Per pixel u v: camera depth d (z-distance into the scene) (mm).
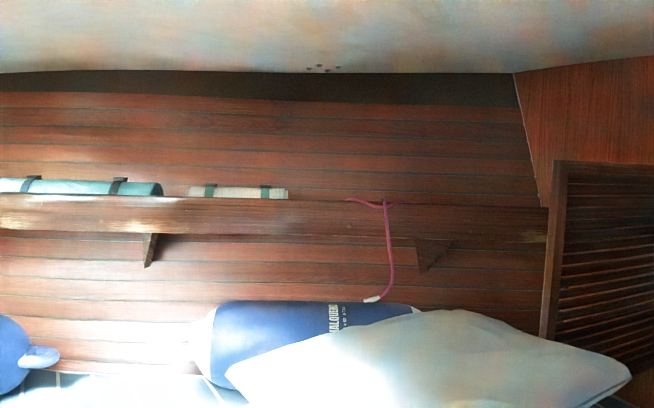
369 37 963
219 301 1264
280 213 1124
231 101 1368
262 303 1114
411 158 1351
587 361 642
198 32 926
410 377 553
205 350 1043
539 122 1332
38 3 696
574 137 1239
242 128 1355
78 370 1188
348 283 1288
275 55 1148
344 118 1376
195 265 1270
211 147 1335
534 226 1135
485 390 543
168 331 1234
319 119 1370
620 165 873
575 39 949
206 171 1320
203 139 1338
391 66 1298
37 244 1252
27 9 722
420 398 508
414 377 553
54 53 1093
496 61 1224
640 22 777
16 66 1232
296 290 1278
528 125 1364
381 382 542
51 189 1132
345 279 1285
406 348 625
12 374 945
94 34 926
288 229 1129
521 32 912
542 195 1327
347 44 1027
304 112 1374
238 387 613
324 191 1330
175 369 1207
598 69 1171
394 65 1283
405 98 1390
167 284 1258
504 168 1350
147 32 923
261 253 1289
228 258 1279
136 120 1331
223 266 1274
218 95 1371
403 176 1340
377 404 495
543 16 792
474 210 1131
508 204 1330
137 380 1136
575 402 566
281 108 1376
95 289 1244
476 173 1346
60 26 848
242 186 1326
